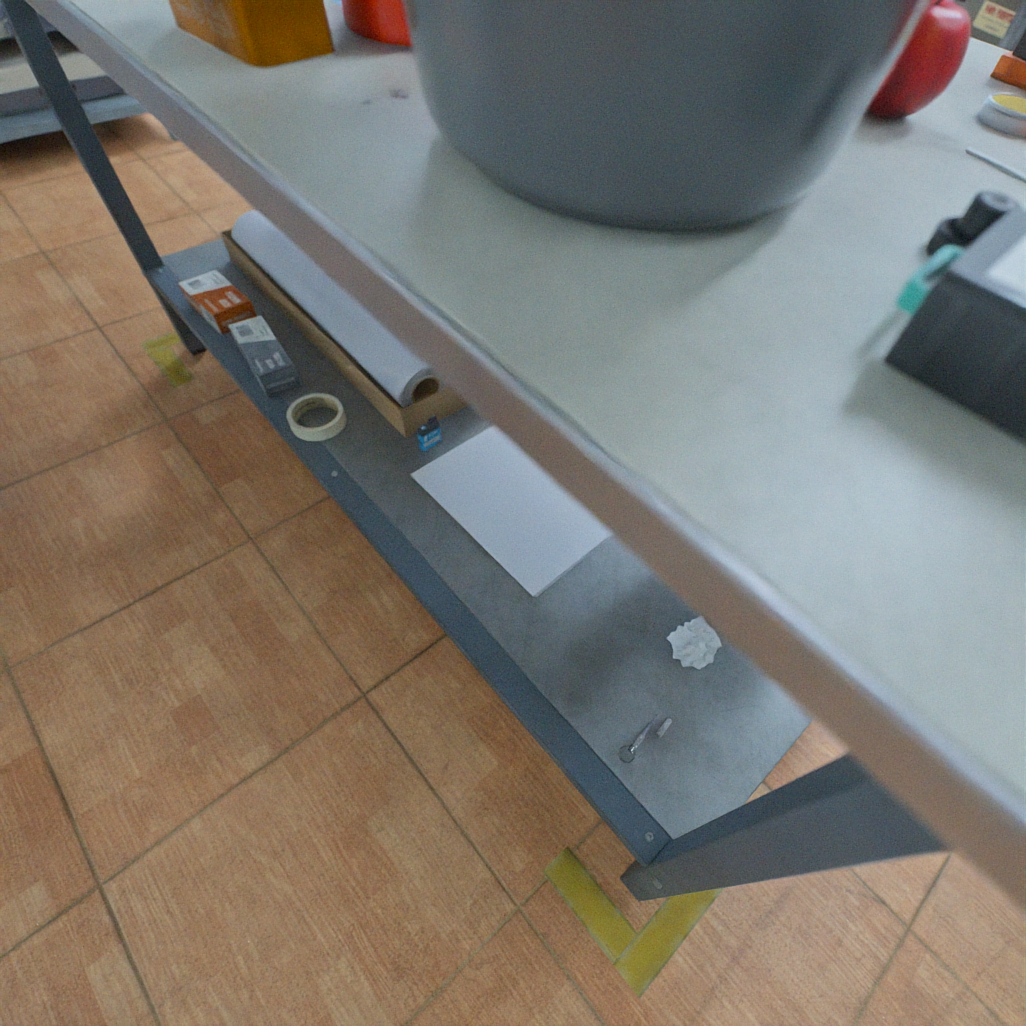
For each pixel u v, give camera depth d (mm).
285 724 905
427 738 912
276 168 305
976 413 237
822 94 242
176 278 1170
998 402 229
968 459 224
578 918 793
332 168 310
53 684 909
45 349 1327
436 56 261
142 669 934
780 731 745
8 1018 685
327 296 1028
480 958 759
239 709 912
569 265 276
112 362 1323
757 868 406
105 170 1034
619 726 731
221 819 824
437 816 850
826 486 209
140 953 733
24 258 1511
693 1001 754
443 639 1009
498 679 752
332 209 287
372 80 383
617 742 719
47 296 1433
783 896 831
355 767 878
